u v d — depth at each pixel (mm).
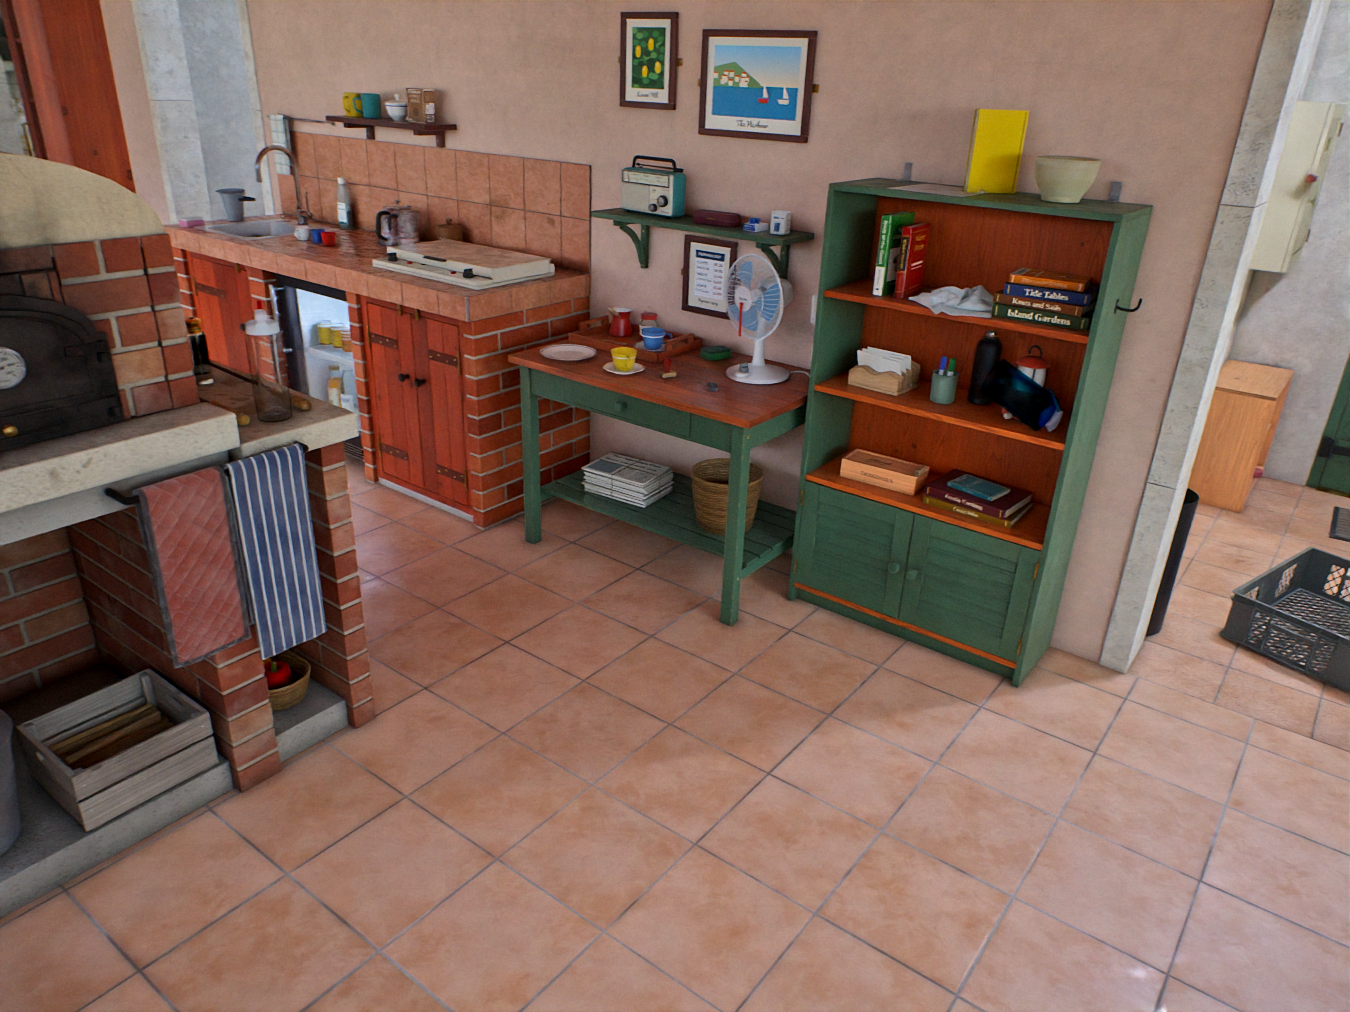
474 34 3726
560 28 3470
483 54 3731
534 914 2022
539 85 3611
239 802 2291
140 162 5578
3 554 2370
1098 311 2383
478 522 3681
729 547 3000
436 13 3812
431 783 2377
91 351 1820
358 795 2329
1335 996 1913
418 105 3869
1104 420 2749
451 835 2220
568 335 3471
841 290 2835
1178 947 2008
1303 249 4150
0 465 1696
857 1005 1853
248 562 2054
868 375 2911
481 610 3139
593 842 2217
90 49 2319
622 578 3373
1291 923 2078
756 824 2290
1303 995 1912
